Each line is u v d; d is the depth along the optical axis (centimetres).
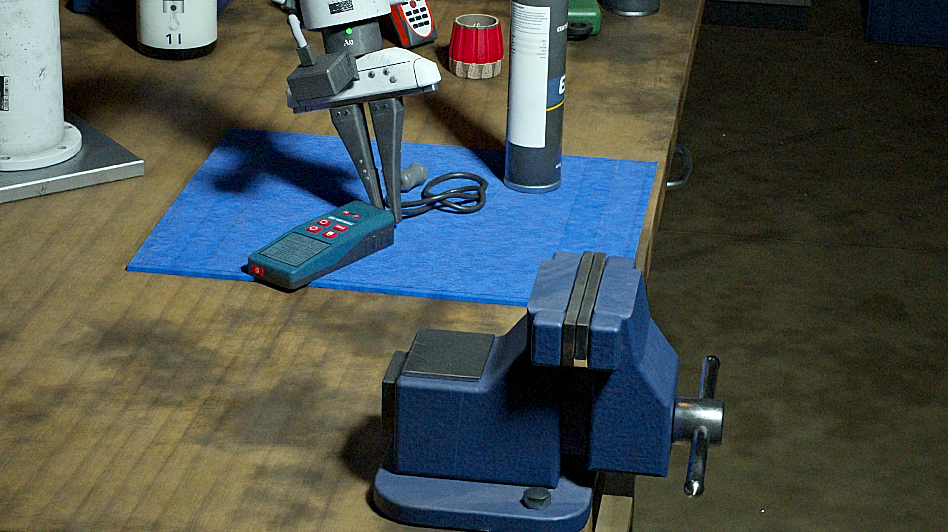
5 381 181.0
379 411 178.1
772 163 483.9
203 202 214.0
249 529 161.5
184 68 249.3
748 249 442.3
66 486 166.3
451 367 164.1
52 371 182.8
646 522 347.2
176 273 200.1
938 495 357.1
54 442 172.2
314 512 163.8
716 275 430.7
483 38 247.1
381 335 190.4
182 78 246.4
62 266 201.2
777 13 564.8
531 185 217.9
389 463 167.2
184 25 249.8
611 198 217.7
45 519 162.0
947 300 423.3
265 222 210.1
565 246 207.1
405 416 163.7
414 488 163.9
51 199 215.0
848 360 399.4
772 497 355.1
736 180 474.6
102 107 237.7
